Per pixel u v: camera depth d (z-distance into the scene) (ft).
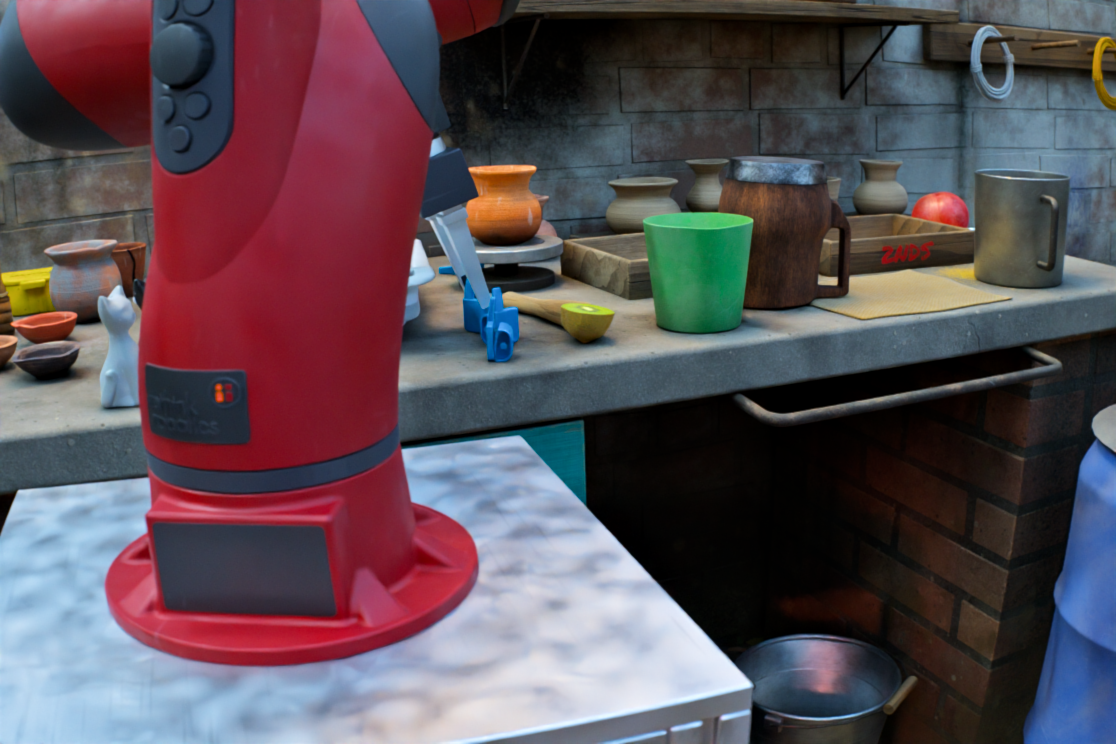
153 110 1.647
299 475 1.711
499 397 3.418
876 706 4.713
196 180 1.613
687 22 5.800
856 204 6.000
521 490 2.366
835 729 4.697
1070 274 4.661
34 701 1.509
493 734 1.464
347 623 1.725
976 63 6.172
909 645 5.393
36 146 4.780
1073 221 7.192
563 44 5.579
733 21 5.890
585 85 5.677
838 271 4.267
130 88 1.898
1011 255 4.356
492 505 2.289
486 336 3.498
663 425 6.351
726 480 6.621
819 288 4.227
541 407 3.477
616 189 5.440
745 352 3.696
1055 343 4.387
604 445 6.248
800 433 6.180
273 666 1.652
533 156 5.685
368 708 1.534
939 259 4.896
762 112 6.100
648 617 1.787
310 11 1.667
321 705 1.541
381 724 1.492
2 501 3.039
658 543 6.549
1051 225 4.153
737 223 3.923
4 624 1.751
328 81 1.685
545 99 5.620
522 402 3.449
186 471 1.712
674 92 5.870
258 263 1.641
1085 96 6.982
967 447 4.835
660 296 3.823
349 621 1.729
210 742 1.434
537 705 1.536
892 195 5.874
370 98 1.714
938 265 4.902
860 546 5.743
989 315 4.067
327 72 1.688
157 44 1.577
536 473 2.463
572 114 5.692
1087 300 4.265
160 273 1.688
